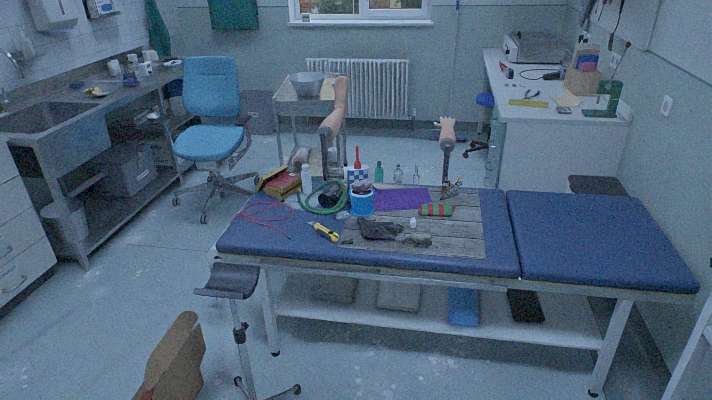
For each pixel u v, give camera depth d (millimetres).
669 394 1188
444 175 2314
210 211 3496
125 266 2917
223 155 3185
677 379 1155
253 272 1641
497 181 2877
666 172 2127
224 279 1641
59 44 3297
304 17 4564
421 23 4351
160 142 3779
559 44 3663
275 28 4653
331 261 1855
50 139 2503
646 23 2407
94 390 2101
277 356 2247
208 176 3878
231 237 1948
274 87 4967
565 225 1962
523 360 2186
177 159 3782
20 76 2672
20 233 2541
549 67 3661
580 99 2923
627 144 2585
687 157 1958
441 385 2076
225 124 3522
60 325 2472
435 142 4575
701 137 1863
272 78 4921
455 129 4833
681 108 2033
